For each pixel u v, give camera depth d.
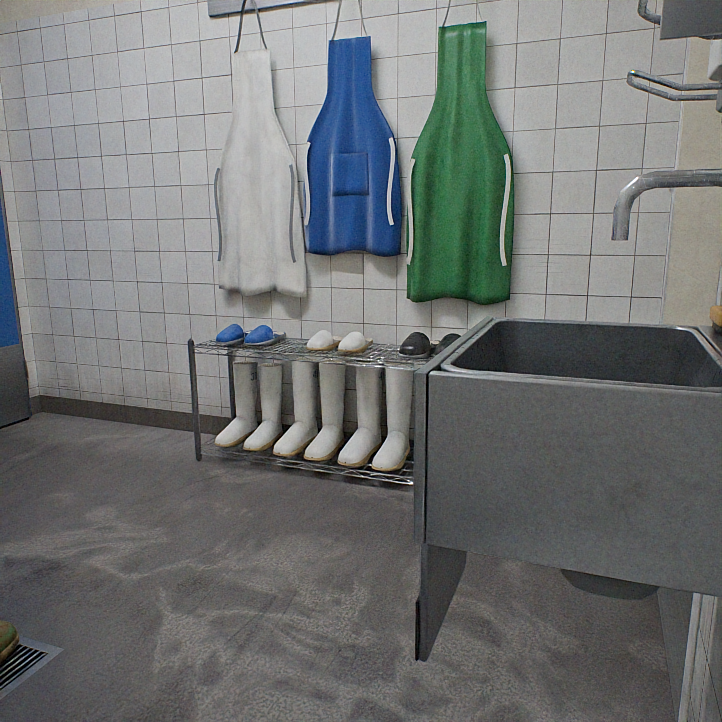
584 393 0.587
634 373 0.931
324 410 2.614
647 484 0.583
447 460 0.652
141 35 2.746
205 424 3.057
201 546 1.983
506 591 1.727
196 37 2.652
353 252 2.592
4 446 2.909
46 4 2.894
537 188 2.279
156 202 2.896
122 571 1.841
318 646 1.506
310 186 2.538
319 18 2.443
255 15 2.536
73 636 1.549
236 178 2.654
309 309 2.720
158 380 3.108
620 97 2.123
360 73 2.377
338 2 2.404
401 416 2.500
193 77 2.695
